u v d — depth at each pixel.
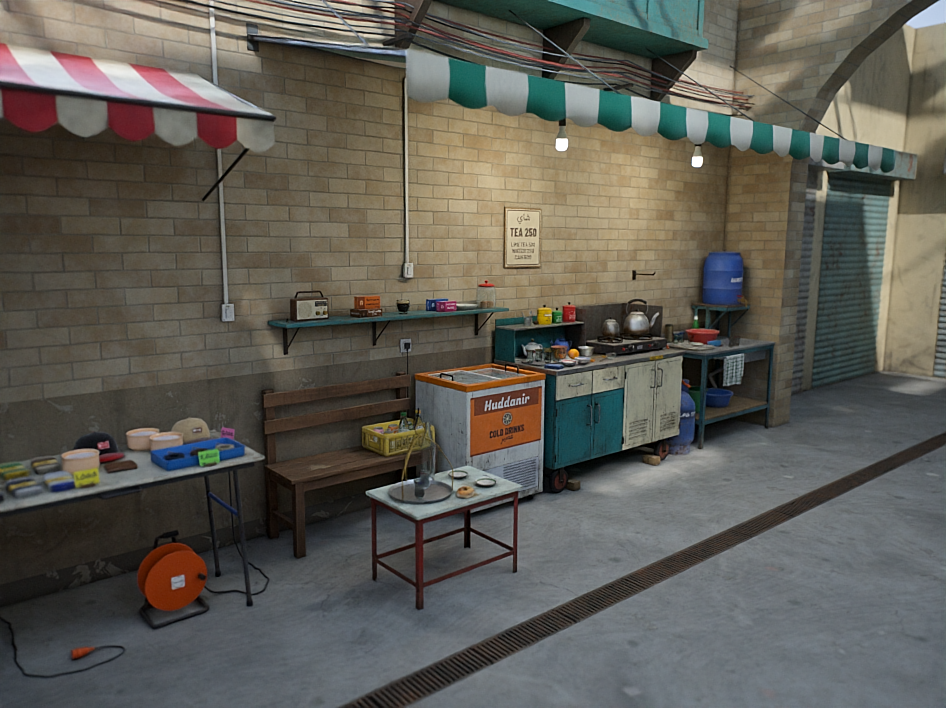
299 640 3.097
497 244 5.073
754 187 6.632
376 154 4.367
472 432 4.334
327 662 2.937
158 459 3.084
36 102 2.514
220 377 3.910
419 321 4.716
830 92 6.247
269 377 4.091
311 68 4.040
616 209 5.848
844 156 5.142
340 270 4.301
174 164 3.634
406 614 3.313
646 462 5.579
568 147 5.413
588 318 5.705
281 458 4.197
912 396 8.109
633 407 5.241
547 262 5.412
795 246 6.578
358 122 4.265
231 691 2.751
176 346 3.743
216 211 3.794
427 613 3.323
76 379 3.464
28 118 2.504
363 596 3.479
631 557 3.924
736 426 6.734
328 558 3.891
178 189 3.660
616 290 5.968
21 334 3.300
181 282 3.722
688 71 6.241
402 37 4.153
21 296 3.283
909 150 9.237
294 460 4.148
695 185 6.504
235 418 3.991
